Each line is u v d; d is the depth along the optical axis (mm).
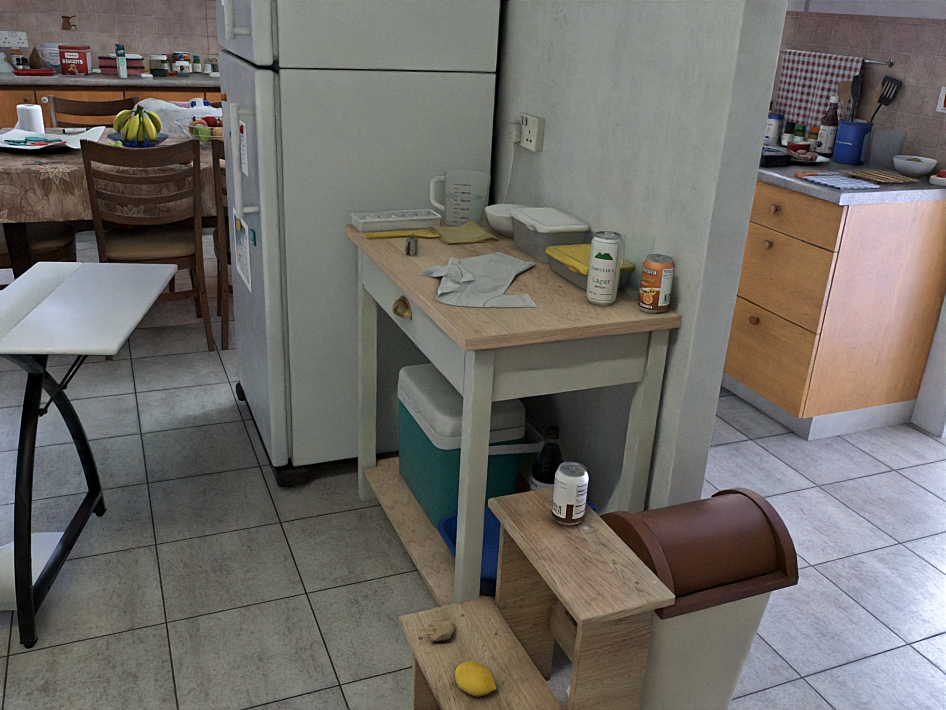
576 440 2344
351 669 2014
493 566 2205
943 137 3139
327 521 2566
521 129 2393
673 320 1823
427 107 2405
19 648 2020
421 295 1856
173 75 5107
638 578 1571
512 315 1768
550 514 1750
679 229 1822
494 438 2280
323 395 2614
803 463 3050
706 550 1715
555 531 1695
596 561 1612
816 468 3022
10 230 3350
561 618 1885
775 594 2356
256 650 2055
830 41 3570
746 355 3371
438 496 2304
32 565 2160
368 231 2316
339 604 2224
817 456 3104
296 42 2208
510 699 1619
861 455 3129
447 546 2139
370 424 2576
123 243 3510
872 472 3016
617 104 1987
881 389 3266
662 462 1973
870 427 3324
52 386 2128
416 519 2386
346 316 2546
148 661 2004
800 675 2073
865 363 3175
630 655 1582
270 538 2472
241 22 2306
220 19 2657
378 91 2336
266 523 2540
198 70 5316
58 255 3571
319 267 2457
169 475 2757
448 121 2444
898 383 3291
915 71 3217
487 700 1614
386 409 2718
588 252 2034
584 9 2075
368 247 2188
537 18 2295
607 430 2186
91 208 3309
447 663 1697
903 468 3055
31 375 2043
